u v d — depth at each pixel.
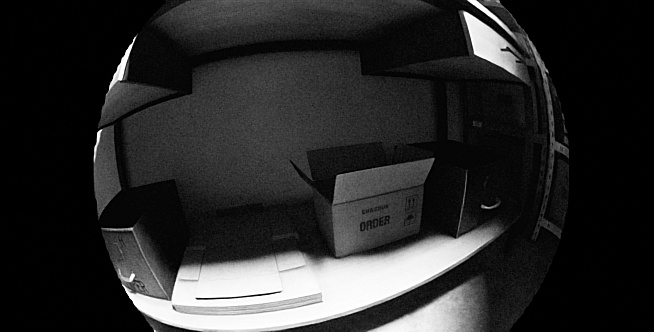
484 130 1.279
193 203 0.827
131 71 0.194
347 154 0.771
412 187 0.608
